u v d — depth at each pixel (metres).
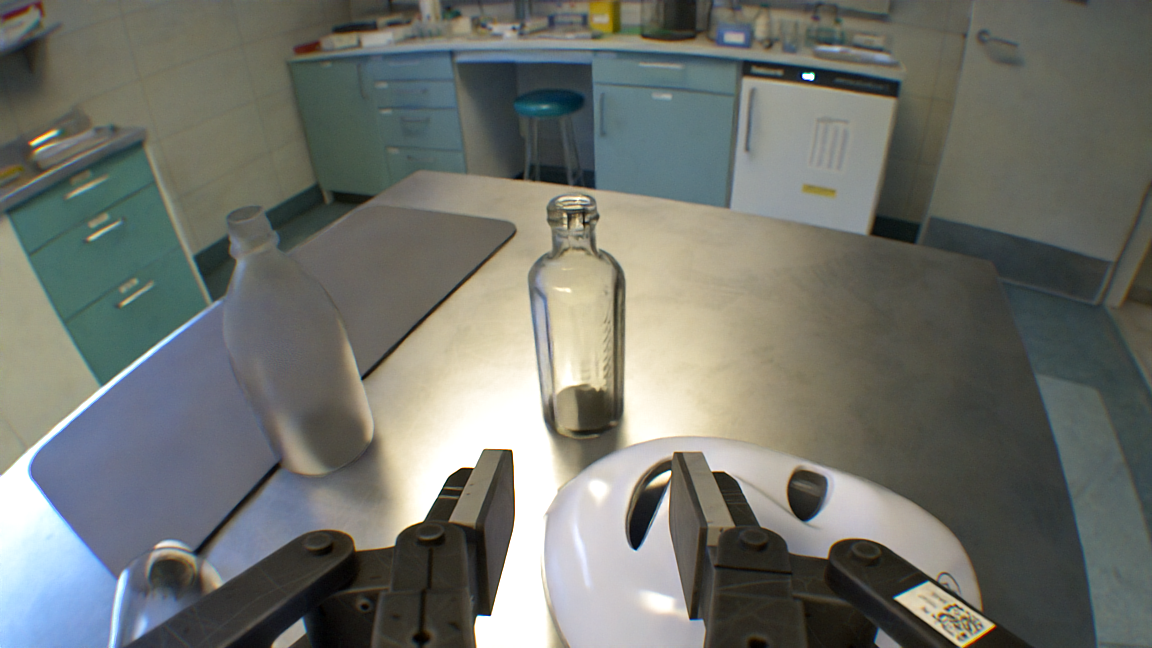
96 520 0.296
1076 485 1.252
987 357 0.412
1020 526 0.280
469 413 0.390
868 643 0.078
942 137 2.090
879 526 0.223
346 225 0.652
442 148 2.489
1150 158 1.538
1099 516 1.154
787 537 0.219
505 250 0.585
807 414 0.375
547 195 0.702
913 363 0.412
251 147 2.545
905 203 2.330
